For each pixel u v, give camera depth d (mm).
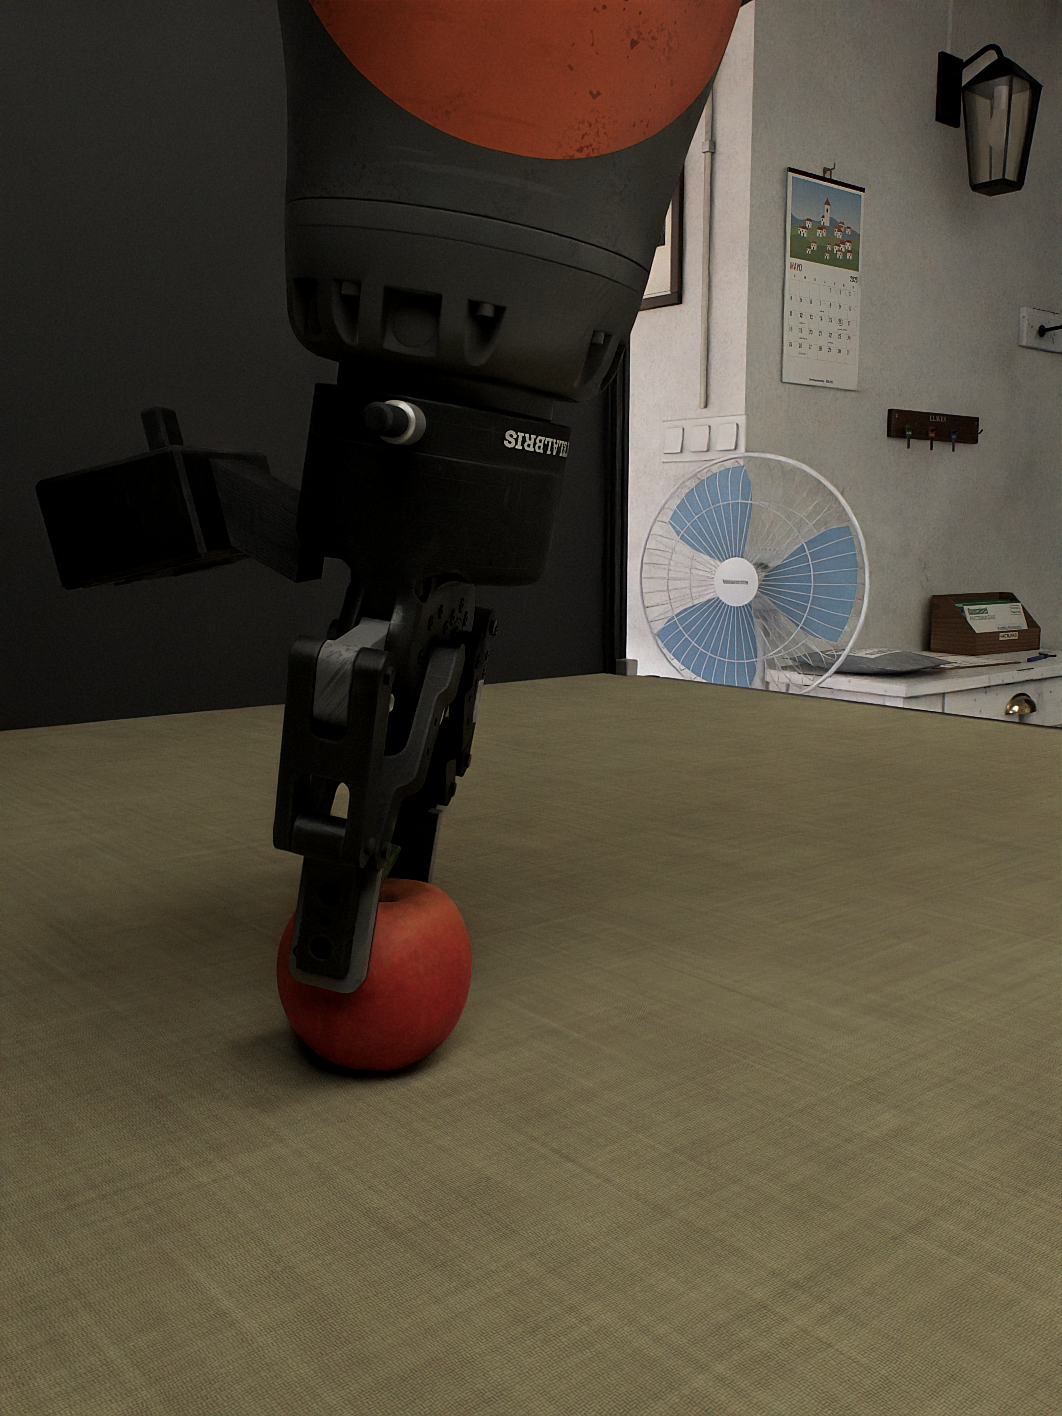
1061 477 3246
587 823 734
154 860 651
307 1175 336
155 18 1072
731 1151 350
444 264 318
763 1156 347
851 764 918
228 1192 328
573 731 1062
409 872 431
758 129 2401
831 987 474
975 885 610
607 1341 268
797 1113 373
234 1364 260
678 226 2528
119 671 1113
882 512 2777
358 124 315
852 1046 421
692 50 324
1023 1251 302
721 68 2431
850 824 734
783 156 2453
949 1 2731
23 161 1018
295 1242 305
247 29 1124
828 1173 338
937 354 2845
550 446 356
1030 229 3031
